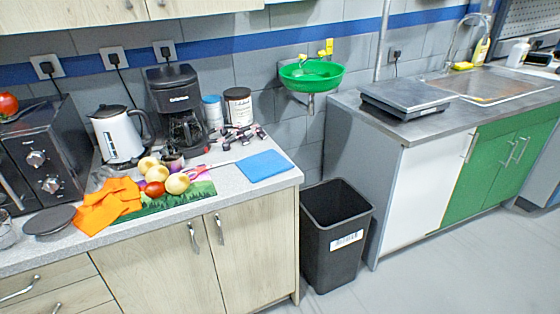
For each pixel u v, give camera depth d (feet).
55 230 2.609
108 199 3.021
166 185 3.001
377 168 4.550
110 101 4.014
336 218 5.518
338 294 5.133
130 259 3.094
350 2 4.693
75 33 3.504
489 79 5.895
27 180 2.803
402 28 5.342
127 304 3.395
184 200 3.027
